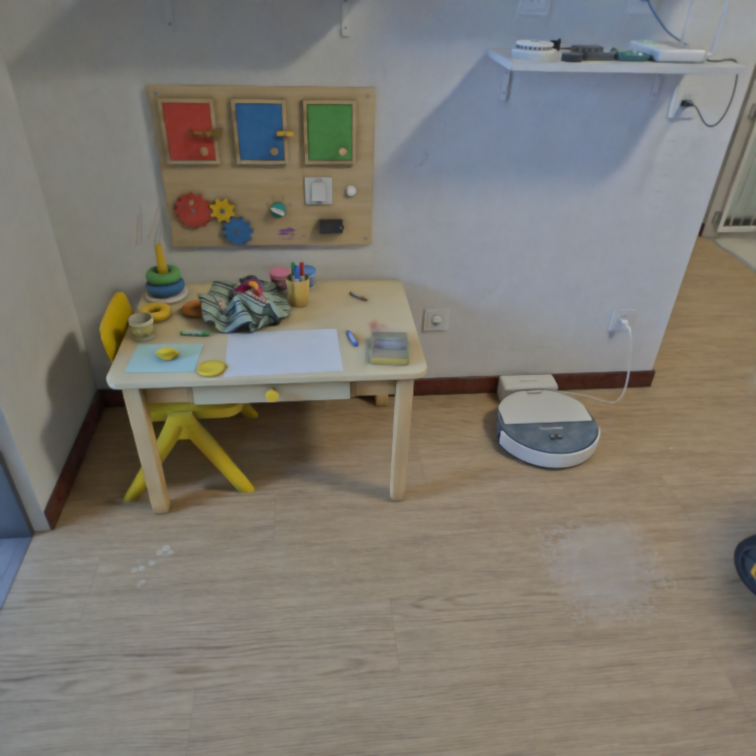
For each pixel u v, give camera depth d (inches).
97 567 65.29
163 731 52.13
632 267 83.30
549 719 53.90
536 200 76.54
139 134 67.61
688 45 67.34
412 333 69.14
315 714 53.65
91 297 77.84
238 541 68.63
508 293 83.63
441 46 65.71
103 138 67.47
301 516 71.85
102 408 85.94
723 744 52.64
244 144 68.33
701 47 68.40
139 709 53.54
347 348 66.22
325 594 63.44
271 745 51.49
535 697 55.43
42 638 58.60
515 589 64.62
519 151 72.88
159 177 70.40
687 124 73.09
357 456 80.43
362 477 77.34
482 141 71.79
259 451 80.65
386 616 61.60
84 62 63.20
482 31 65.29
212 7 61.63
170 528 69.83
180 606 61.82
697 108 69.18
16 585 63.21
